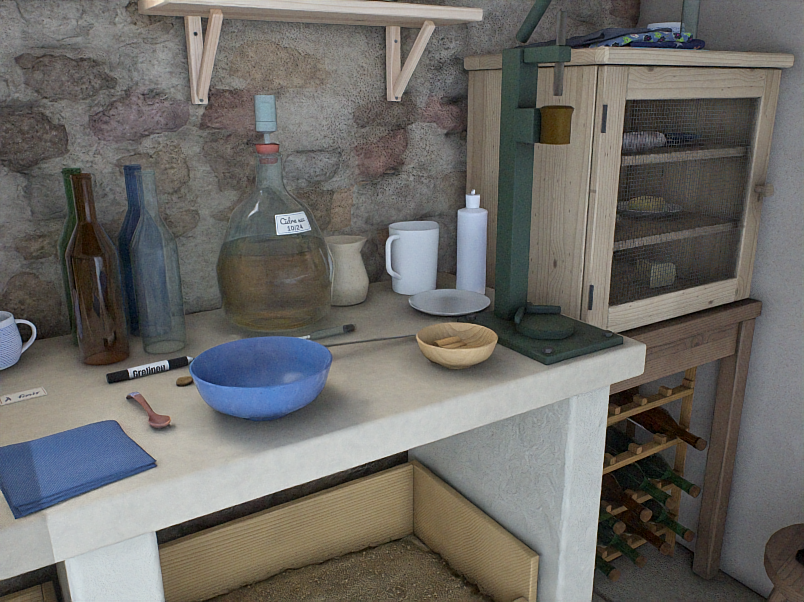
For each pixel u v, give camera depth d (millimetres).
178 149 1308
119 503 753
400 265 1470
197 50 1244
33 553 716
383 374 1068
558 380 1091
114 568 832
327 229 1553
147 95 1268
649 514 1694
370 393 1001
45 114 1184
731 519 1869
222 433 887
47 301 1245
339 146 1492
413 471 1686
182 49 1257
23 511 718
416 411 951
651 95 1315
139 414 940
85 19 1184
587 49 1244
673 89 1344
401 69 1508
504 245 1241
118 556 831
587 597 1387
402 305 1411
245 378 1001
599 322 1393
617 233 1494
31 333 1246
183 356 1105
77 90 1195
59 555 731
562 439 1256
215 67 1298
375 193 1571
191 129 1328
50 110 1193
